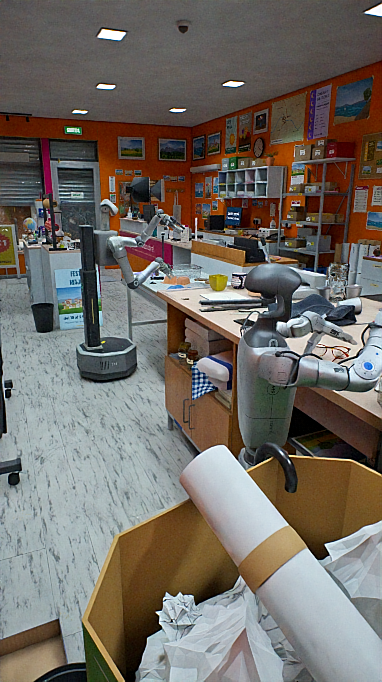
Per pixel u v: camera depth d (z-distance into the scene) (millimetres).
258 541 527
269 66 5057
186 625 546
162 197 9063
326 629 467
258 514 547
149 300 6636
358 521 740
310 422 1734
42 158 8551
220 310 2179
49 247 5368
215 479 578
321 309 2084
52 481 2429
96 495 2316
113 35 4060
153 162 9318
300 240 6007
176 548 641
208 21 3764
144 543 598
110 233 3471
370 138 5078
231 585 750
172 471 2519
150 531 599
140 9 3525
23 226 8592
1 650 1493
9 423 3050
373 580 548
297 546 526
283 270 1080
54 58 4777
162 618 551
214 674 415
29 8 3510
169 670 470
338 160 5385
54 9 3528
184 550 653
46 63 4956
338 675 448
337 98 5486
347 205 5478
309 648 469
